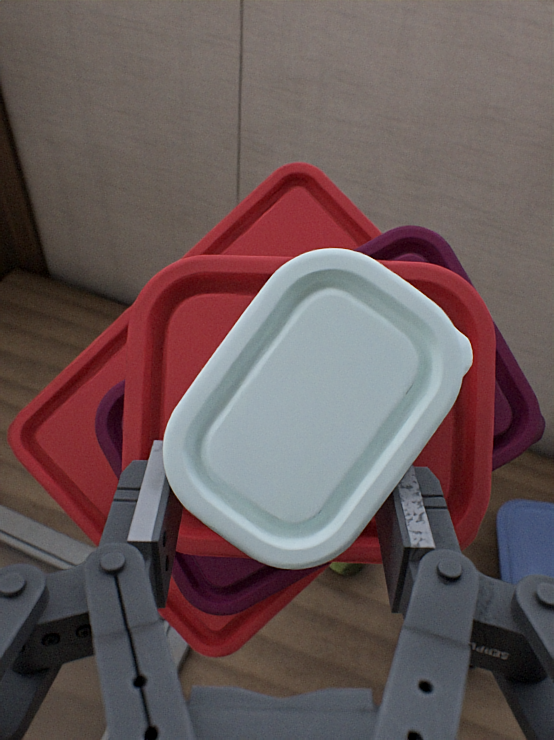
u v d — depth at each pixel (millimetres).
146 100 618
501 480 704
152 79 599
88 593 121
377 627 591
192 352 202
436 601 122
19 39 624
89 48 601
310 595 606
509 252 580
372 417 147
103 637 110
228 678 553
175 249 748
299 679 557
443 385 145
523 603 122
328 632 585
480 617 125
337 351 147
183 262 201
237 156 623
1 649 111
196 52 562
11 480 663
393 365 147
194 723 102
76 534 630
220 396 150
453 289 199
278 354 147
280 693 548
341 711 105
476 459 198
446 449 200
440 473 200
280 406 147
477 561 640
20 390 739
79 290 852
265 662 564
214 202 675
